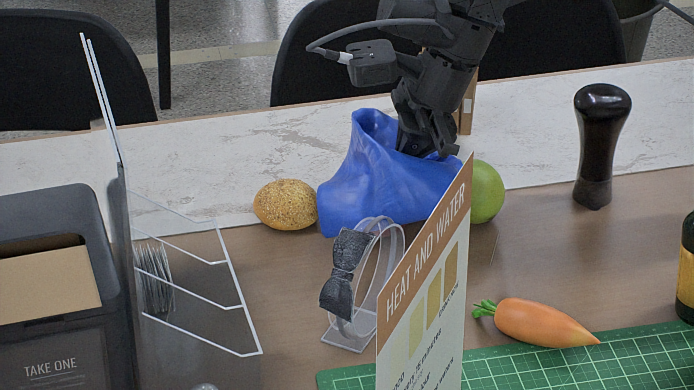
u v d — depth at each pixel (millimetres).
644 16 3123
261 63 3434
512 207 1795
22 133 3222
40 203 1552
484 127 1920
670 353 1597
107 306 1440
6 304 1431
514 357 1592
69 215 1536
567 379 1567
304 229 1764
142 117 2074
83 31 2034
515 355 1595
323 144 1892
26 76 2067
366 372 1575
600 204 1791
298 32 2050
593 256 1725
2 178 1838
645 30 3205
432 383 1419
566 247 1737
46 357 1453
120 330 1463
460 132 1904
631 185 1828
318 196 1745
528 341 1593
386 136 1748
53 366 1461
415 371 1356
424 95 1646
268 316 1647
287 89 2071
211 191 1817
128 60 2040
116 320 1454
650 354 1595
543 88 1988
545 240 1747
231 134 1909
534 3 2143
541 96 1974
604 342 1610
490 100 1967
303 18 2048
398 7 1580
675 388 1556
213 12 3608
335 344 1609
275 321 1641
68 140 1899
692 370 1577
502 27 1618
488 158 1868
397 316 1266
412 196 1656
